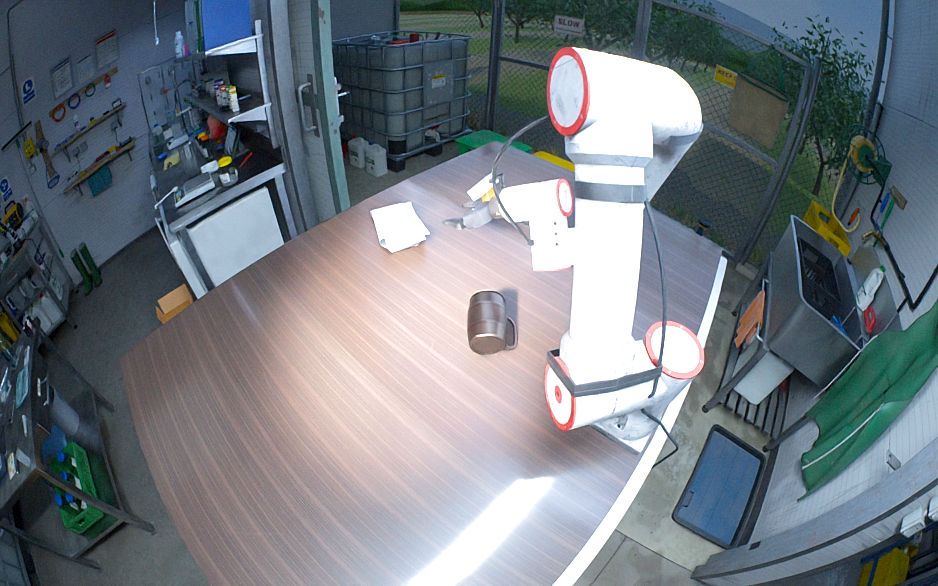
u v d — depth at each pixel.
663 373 0.482
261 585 0.368
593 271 0.437
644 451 0.603
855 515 0.282
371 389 0.697
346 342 0.776
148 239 2.349
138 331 1.656
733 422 1.432
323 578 0.409
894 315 0.581
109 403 1.199
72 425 0.819
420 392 0.700
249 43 0.904
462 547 0.480
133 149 1.915
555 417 0.537
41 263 1.266
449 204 1.181
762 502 1.005
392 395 0.691
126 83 1.532
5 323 0.813
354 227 1.077
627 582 0.933
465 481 0.571
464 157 1.443
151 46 1.534
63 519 0.404
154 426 0.545
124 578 0.540
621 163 0.379
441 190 1.244
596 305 0.446
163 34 1.558
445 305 0.869
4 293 0.763
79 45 0.888
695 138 0.415
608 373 0.457
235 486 0.503
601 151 0.375
